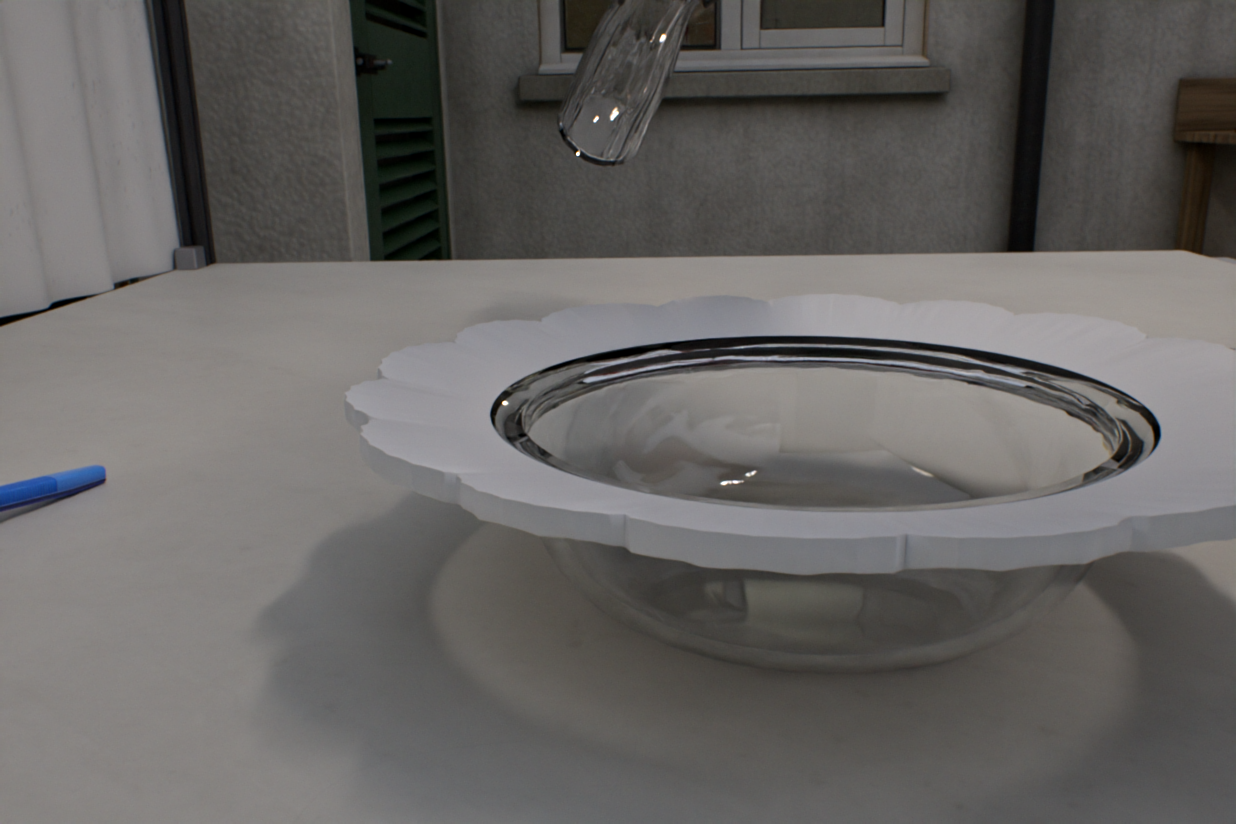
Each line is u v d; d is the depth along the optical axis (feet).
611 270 4.295
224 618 1.360
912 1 9.077
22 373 2.716
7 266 3.520
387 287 3.975
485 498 0.949
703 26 20.763
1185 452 1.124
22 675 1.229
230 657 1.261
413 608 1.377
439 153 8.910
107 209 4.153
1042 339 1.637
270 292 3.912
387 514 1.705
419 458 1.061
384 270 4.418
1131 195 9.315
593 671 1.213
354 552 1.558
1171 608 1.338
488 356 1.585
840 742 1.068
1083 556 0.839
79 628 1.340
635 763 1.040
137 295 3.902
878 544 0.846
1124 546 0.876
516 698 1.160
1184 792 0.981
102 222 4.000
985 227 9.427
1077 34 8.975
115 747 1.084
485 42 9.139
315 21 5.977
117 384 2.584
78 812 0.983
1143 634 1.274
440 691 1.177
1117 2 8.899
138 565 1.527
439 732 1.099
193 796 1.003
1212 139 8.486
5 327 3.336
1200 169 8.987
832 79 8.961
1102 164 9.253
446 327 3.202
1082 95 9.105
